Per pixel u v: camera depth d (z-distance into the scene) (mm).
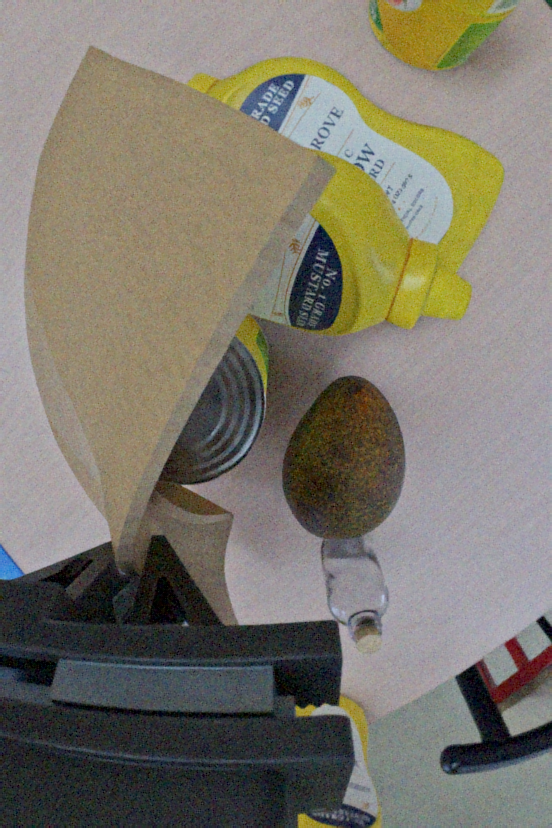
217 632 70
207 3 212
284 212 56
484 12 150
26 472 300
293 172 55
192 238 71
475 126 232
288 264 171
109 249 99
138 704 60
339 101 181
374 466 221
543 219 247
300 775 56
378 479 221
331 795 70
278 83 179
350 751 52
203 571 264
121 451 87
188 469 189
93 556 109
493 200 190
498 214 248
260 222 59
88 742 52
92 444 110
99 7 210
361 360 276
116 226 98
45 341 159
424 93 228
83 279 115
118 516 91
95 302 104
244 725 55
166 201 79
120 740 53
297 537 312
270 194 58
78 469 190
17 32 212
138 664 66
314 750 51
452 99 228
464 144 184
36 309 168
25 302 190
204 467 188
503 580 326
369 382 254
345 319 186
